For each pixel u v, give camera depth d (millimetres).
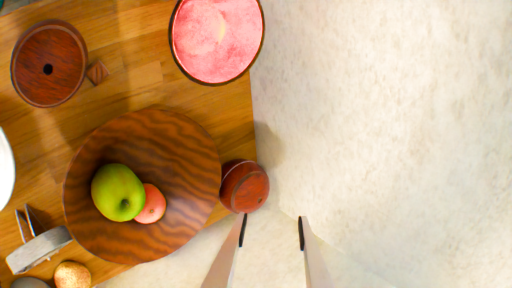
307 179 503
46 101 236
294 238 543
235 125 532
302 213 554
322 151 448
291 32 402
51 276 363
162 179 455
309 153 474
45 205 334
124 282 452
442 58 249
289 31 404
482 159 246
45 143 314
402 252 382
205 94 467
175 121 379
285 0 385
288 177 546
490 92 217
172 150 436
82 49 255
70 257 383
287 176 547
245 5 390
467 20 210
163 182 458
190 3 375
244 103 528
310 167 485
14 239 304
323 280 130
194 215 465
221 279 128
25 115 282
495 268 253
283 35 417
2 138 231
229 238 165
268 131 541
